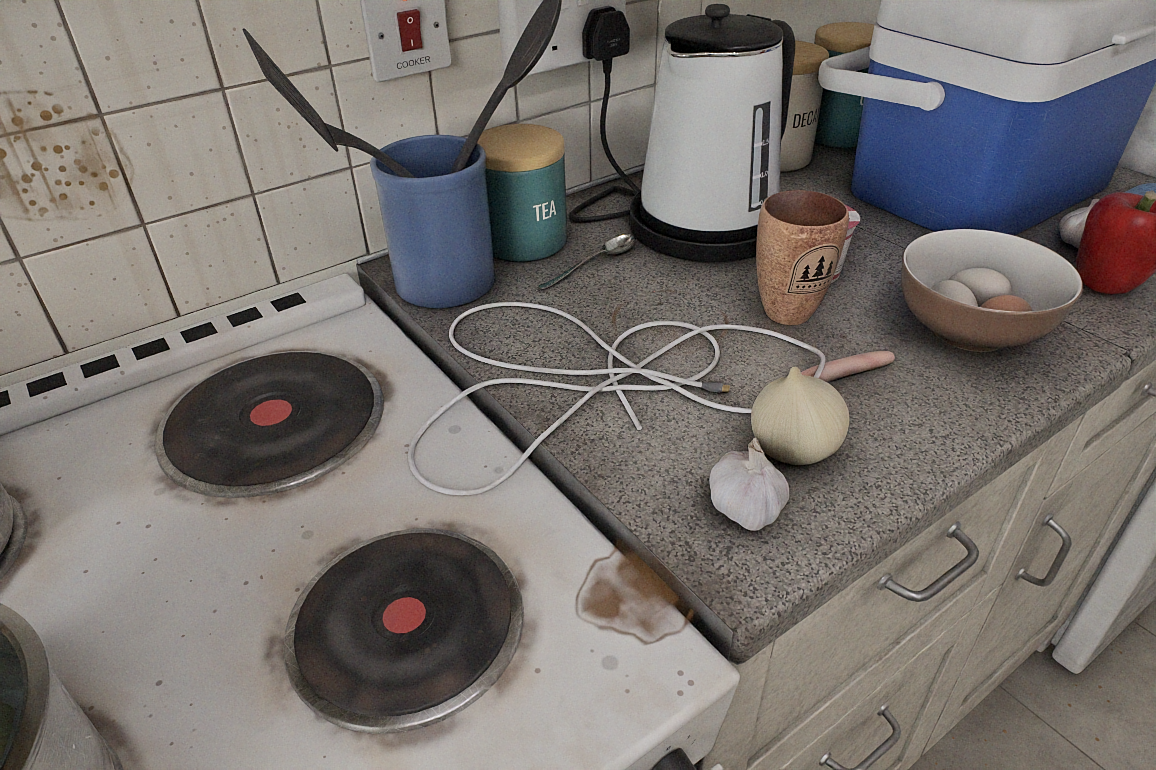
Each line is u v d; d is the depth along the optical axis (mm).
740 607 533
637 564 584
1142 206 778
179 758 480
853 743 946
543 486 649
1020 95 788
